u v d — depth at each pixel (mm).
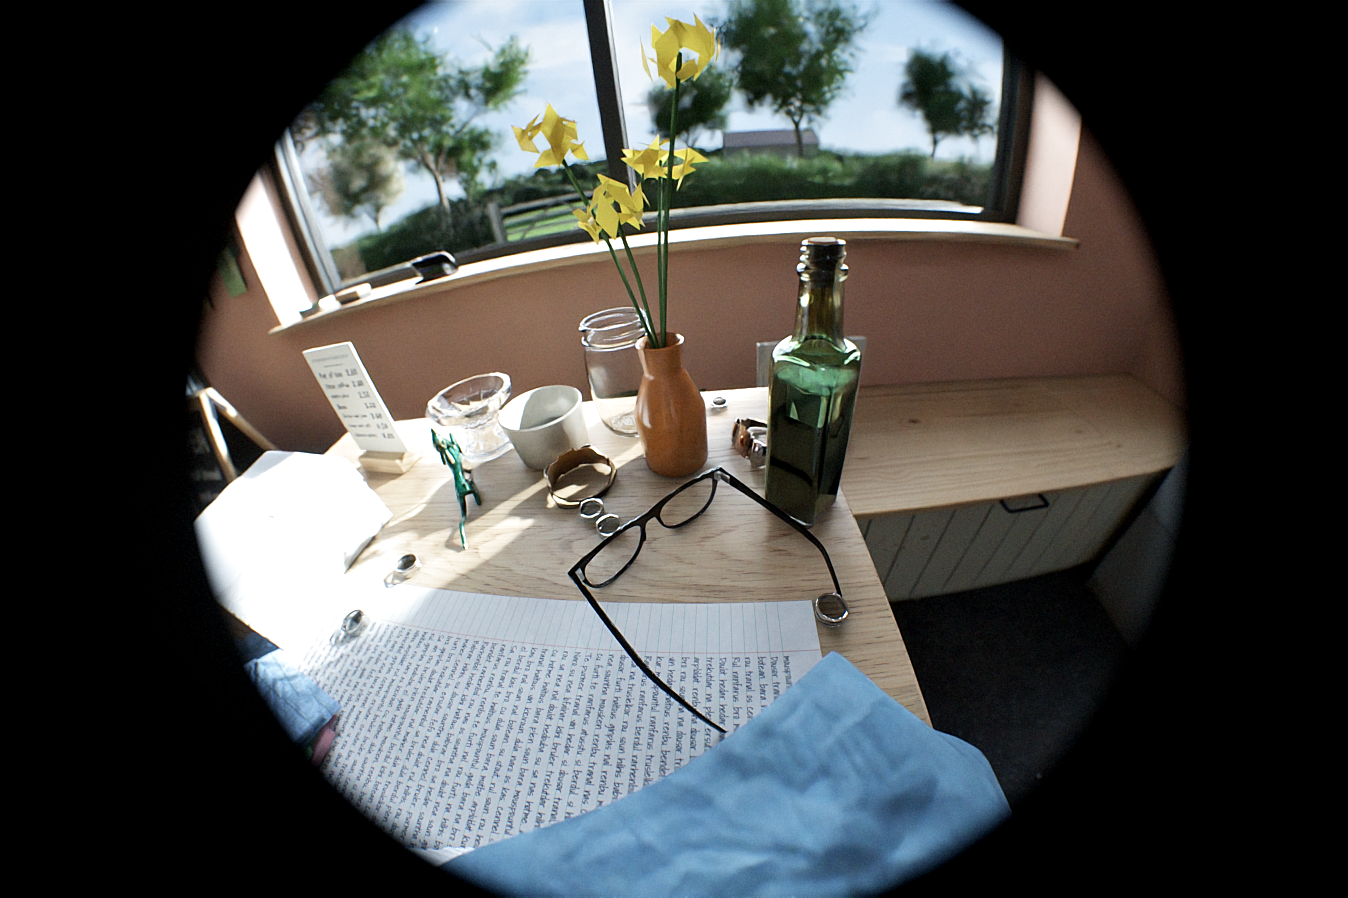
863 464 745
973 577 826
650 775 160
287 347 929
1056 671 668
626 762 165
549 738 176
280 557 220
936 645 803
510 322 910
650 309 892
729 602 240
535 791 153
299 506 241
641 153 239
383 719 178
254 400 1050
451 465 330
